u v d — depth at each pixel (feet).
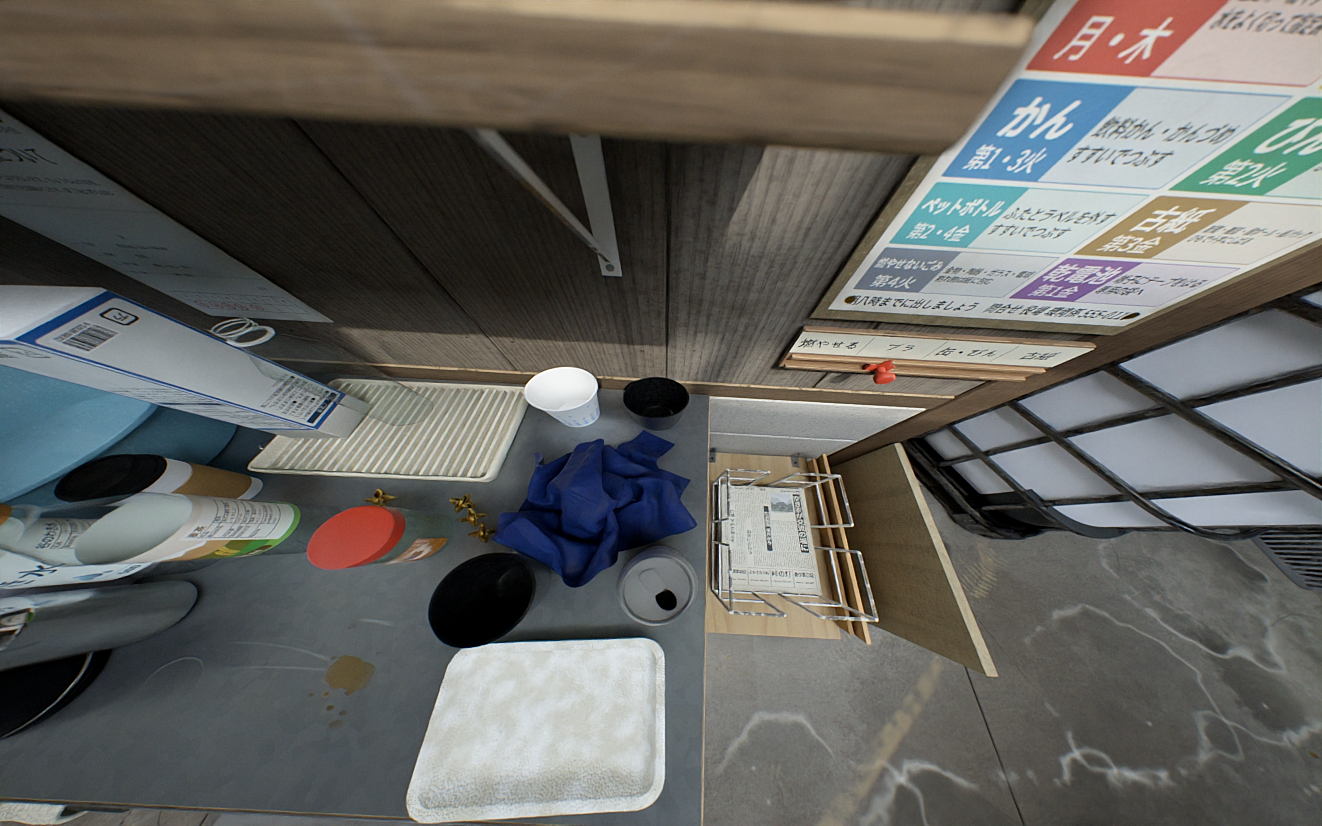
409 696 0.870
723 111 0.170
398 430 1.346
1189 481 2.078
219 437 1.265
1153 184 0.590
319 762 0.791
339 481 1.232
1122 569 3.495
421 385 1.487
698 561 1.107
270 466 1.212
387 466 1.227
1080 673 2.922
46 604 0.746
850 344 1.093
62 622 0.750
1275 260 0.726
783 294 0.932
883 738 2.610
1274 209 0.621
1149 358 2.055
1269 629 3.197
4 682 0.754
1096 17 0.411
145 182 0.708
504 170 0.648
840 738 2.601
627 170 0.636
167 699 0.848
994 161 0.569
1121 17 0.410
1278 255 0.713
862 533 2.407
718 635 2.990
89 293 0.711
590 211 0.702
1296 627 3.217
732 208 0.695
